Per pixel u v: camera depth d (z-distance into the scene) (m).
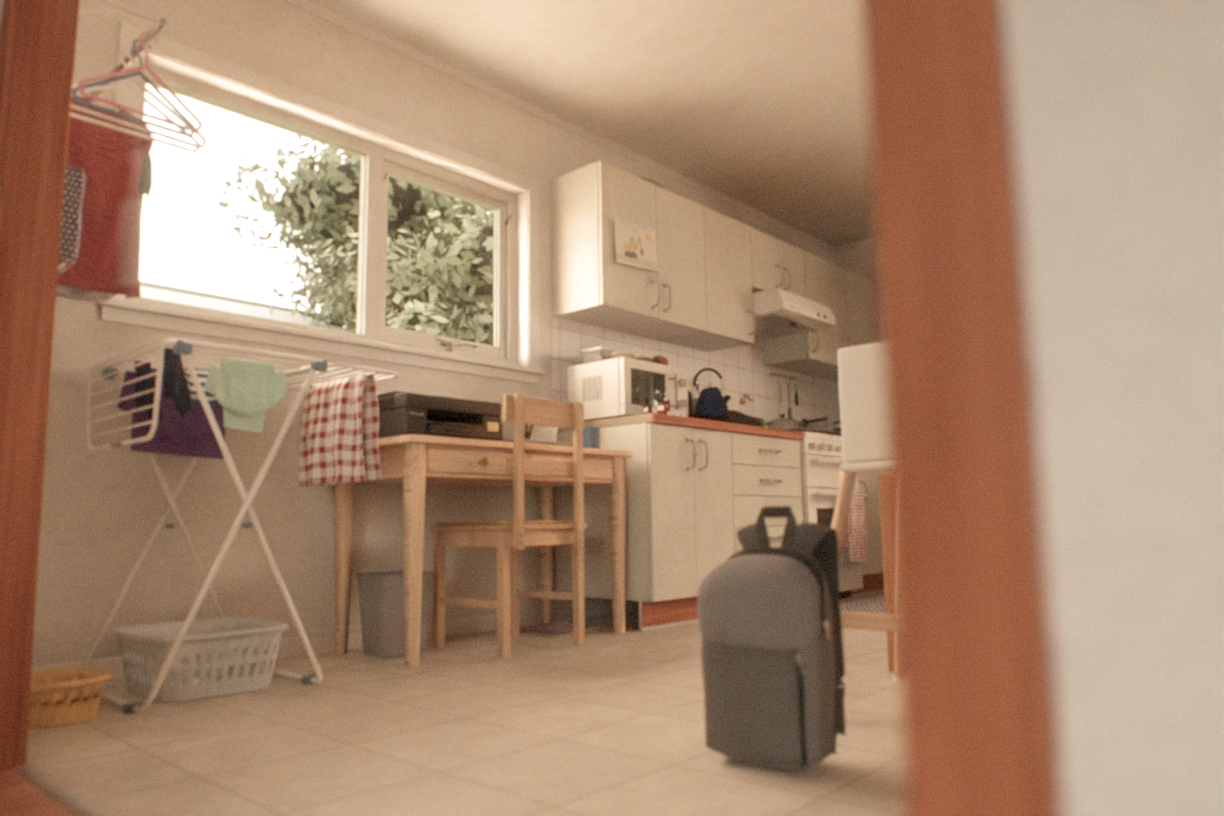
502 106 3.955
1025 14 0.376
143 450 2.530
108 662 2.519
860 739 1.738
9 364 1.658
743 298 4.723
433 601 3.140
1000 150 0.364
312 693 2.301
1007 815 0.340
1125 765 0.327
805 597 1.506
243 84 3.011
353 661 2.837
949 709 0.361
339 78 3.318
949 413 0.371
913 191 0.392
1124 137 0.346
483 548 3.627
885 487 2.555
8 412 1.649
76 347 2.547
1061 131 0.362
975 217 0.369
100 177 2.389
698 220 4.470
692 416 4.504
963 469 0.365
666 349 4.692
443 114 3.689
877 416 1.997
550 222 4.119
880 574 5.208
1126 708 0.328
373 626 2.941
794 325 4.965
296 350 3.078
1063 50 0.364
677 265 4.294
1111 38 0.352
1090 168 0.353
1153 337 0.333
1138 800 0.323
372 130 3.398
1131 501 0.333
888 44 0.407
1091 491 0.343
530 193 4.024
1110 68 0.351
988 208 0.366
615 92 3.971
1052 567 0.351
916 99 0.394
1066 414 0.352
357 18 3.348
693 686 2.329
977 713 0.353
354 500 3.195
